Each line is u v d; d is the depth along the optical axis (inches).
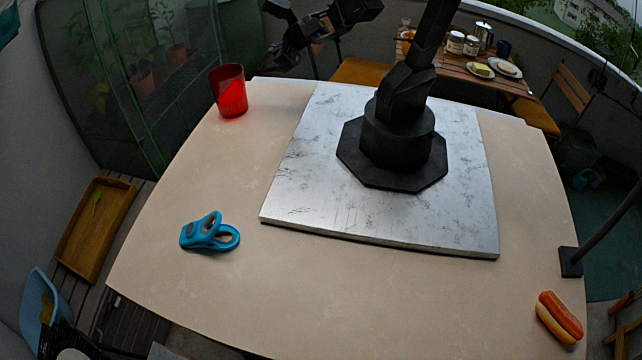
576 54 48.38
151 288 14.83
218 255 16.58
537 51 53.53
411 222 17.24
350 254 16.73
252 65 61.88
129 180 39.43
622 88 45.04
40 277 23.01
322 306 14.73
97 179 37.46
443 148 20.81
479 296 14.58
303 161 20.47
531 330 12.64
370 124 18.16
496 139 23.21
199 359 40.80
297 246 17.08
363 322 14.11
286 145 22.52
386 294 15.10
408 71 14.86
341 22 17.37
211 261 16.31
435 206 17.94
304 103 26.04
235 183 20.16
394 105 16.71
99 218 34.09
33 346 14.79
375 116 18.45
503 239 16.90
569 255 15.03
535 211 18.18
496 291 14.65
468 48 46.90
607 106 53.47
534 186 19.73
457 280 15.37
